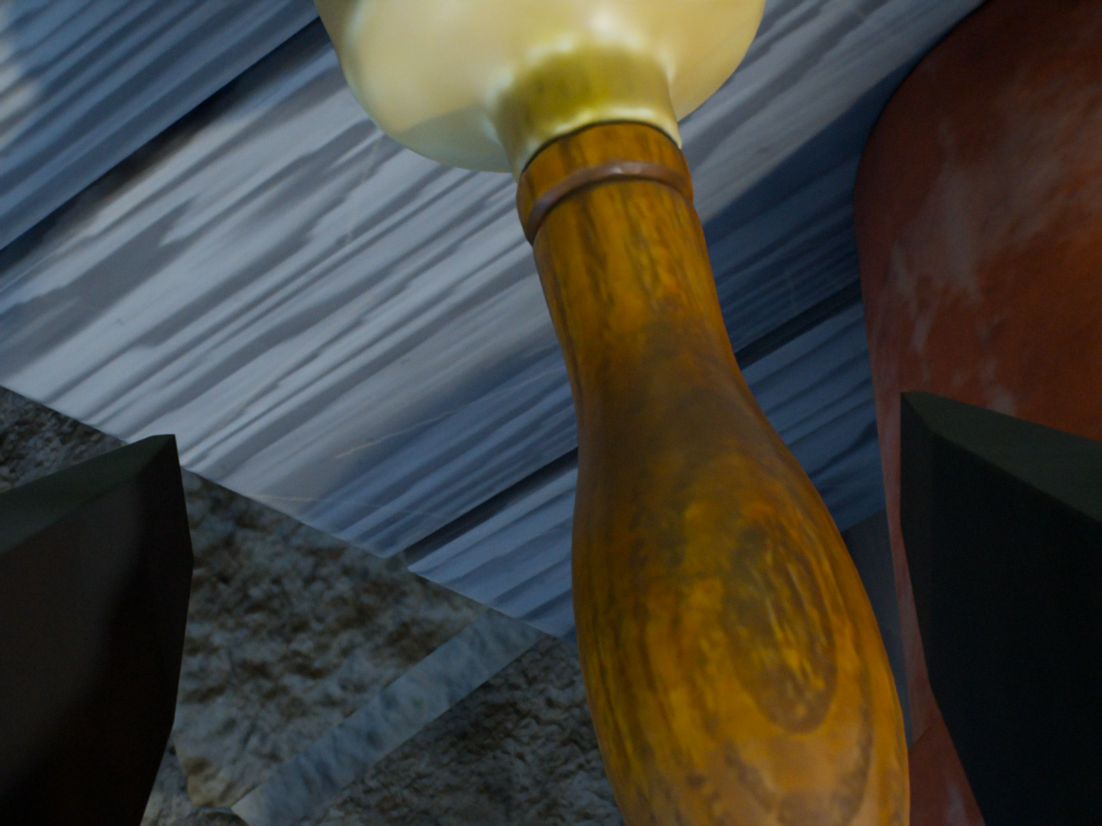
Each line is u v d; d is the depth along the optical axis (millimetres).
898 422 348
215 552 673
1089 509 128
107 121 342
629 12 252
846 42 356
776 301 405
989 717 150
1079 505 130
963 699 155
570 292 241
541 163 247
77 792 149
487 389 411
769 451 226
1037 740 141
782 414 433
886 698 215
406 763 623
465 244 378
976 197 339
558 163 246
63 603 146
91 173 350
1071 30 339
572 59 250
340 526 437
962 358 331
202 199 359
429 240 376
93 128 343
